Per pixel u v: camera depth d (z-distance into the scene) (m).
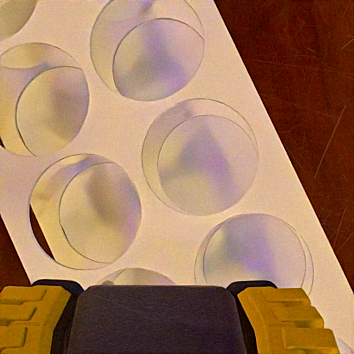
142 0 0.386
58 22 0.302
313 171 0.380
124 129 0.298
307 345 0.183
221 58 0.296
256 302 0.205
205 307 0.118
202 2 0.297
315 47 0.383
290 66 0.384
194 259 0.293
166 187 0.381
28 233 0.299
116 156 0.298
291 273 0.374
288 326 0.193
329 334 0.188
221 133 0.380
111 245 0.382
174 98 0.297
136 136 0.297
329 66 0.382
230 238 0.377
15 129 0.350
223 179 0.378
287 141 0.382
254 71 0.385
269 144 0.293
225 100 0.295
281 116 0.383
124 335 0.109
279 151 0.292
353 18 0.382
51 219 0.347
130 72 0.385
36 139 0.388
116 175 0.383
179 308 0.117
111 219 0.383
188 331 0.111
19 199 0.300
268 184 0.292
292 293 0.209
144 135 0.297
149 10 0.347
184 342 0.108
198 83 0.296
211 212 0.378
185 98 0.296
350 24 0.382
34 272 0.298
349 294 0.287
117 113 0.298
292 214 0.291
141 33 0.385
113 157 0.298
